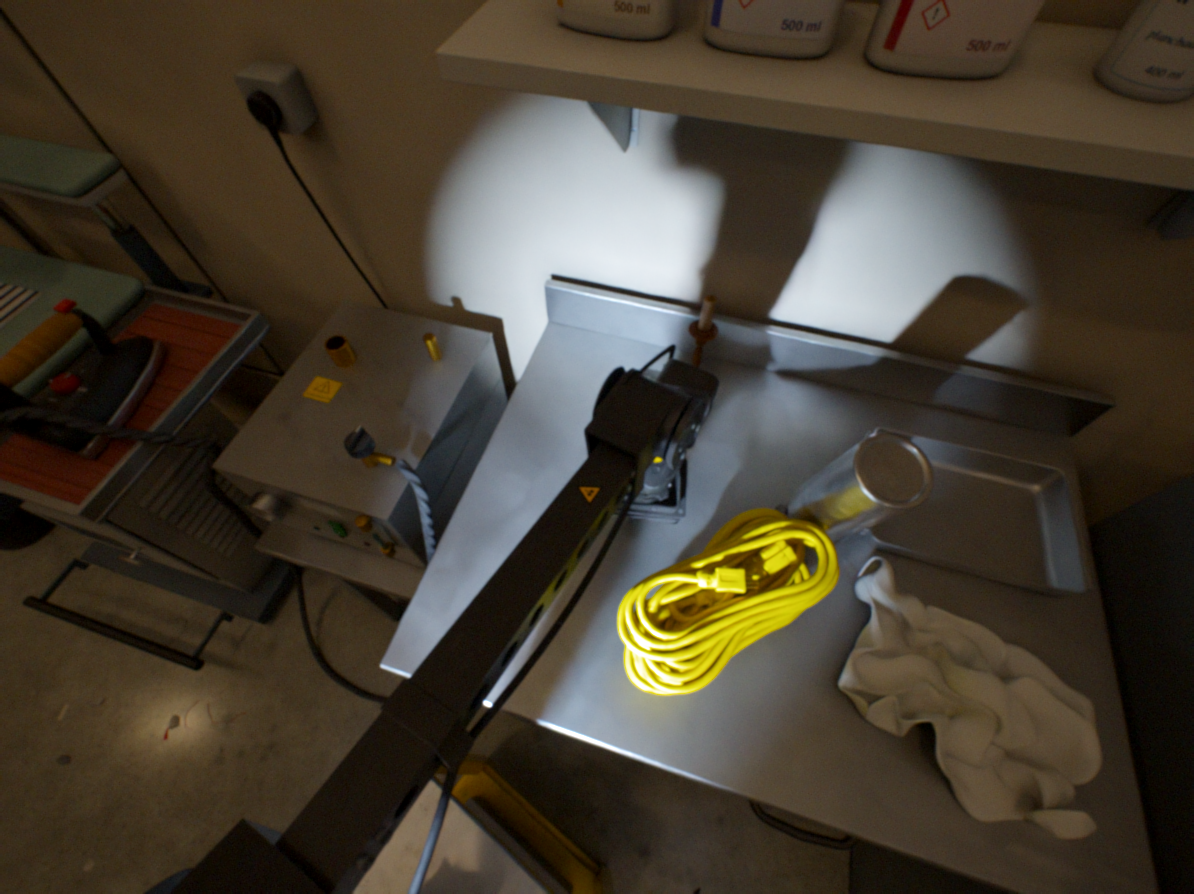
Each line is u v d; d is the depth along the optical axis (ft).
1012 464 2.354
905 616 1.934
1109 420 2.540
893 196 2.005
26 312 2.966
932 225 2.049
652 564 2.228
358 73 2.243
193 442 2.642
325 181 2.786
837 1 1.278
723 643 1.743
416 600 2.156
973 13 1.205
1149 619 2.133
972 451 2.370
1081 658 2.017
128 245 3.210
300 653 4.864
